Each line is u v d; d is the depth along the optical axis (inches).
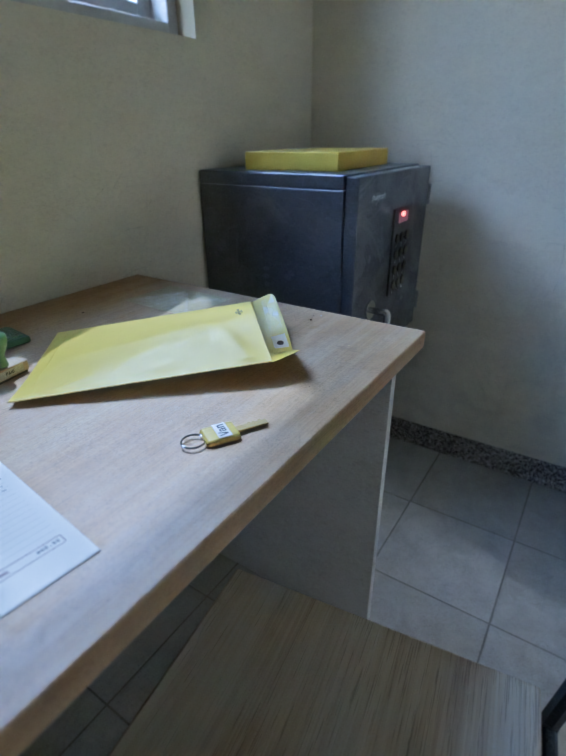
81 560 13.46
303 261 41.86
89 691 38.43
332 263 40.35
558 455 57.52
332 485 37.54
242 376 23.70
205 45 41.94
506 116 47.14
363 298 42.67
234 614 24.24
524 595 45.90
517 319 54.01
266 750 18.88
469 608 44.72
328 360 25.26
